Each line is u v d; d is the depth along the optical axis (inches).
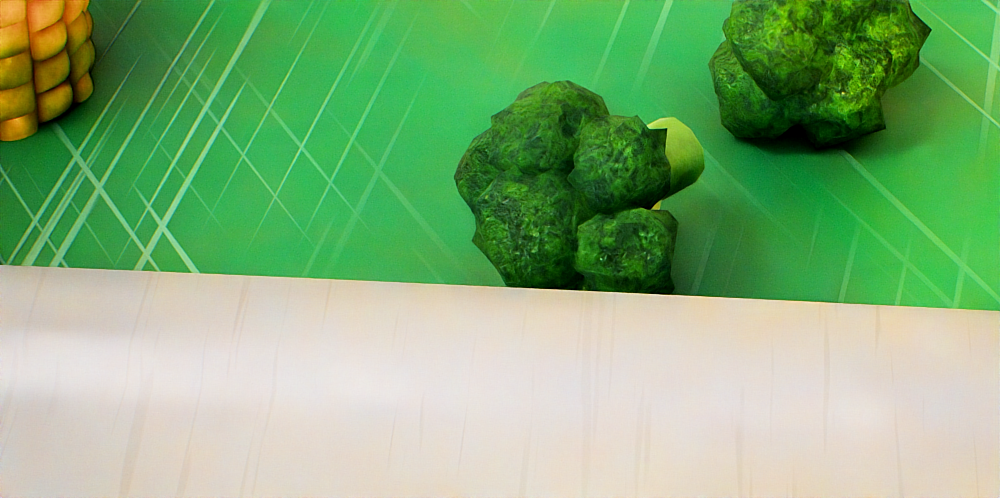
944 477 12.70
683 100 20.99
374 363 12.95
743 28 19.85
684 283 19.18
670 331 13.23
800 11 19.78
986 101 21.23
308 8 21.77
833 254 19.54
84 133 20.25
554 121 17.98
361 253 19.25
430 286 13.41
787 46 19.69
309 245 19.29
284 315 13.16
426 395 12.93
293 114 20.57
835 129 20.28
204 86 20.82
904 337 13.29
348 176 19.98
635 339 13.16
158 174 19.88
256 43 21.33
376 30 21.56
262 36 21.41
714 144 20.55
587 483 12.53
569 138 18.06
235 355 12.93
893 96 21.20
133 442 12.57
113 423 12.66
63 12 19.90
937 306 19.14
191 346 12.93
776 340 13.22
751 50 19.80
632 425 12.86
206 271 19.00
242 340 12.99
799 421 12.95
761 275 19.30
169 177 19.86
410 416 12.83
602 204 17.98
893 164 20.47
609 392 12.96
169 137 20.26
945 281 19.37
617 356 13.05
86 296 13.19
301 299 13.27
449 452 12.64
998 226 19.93
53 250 19.09
